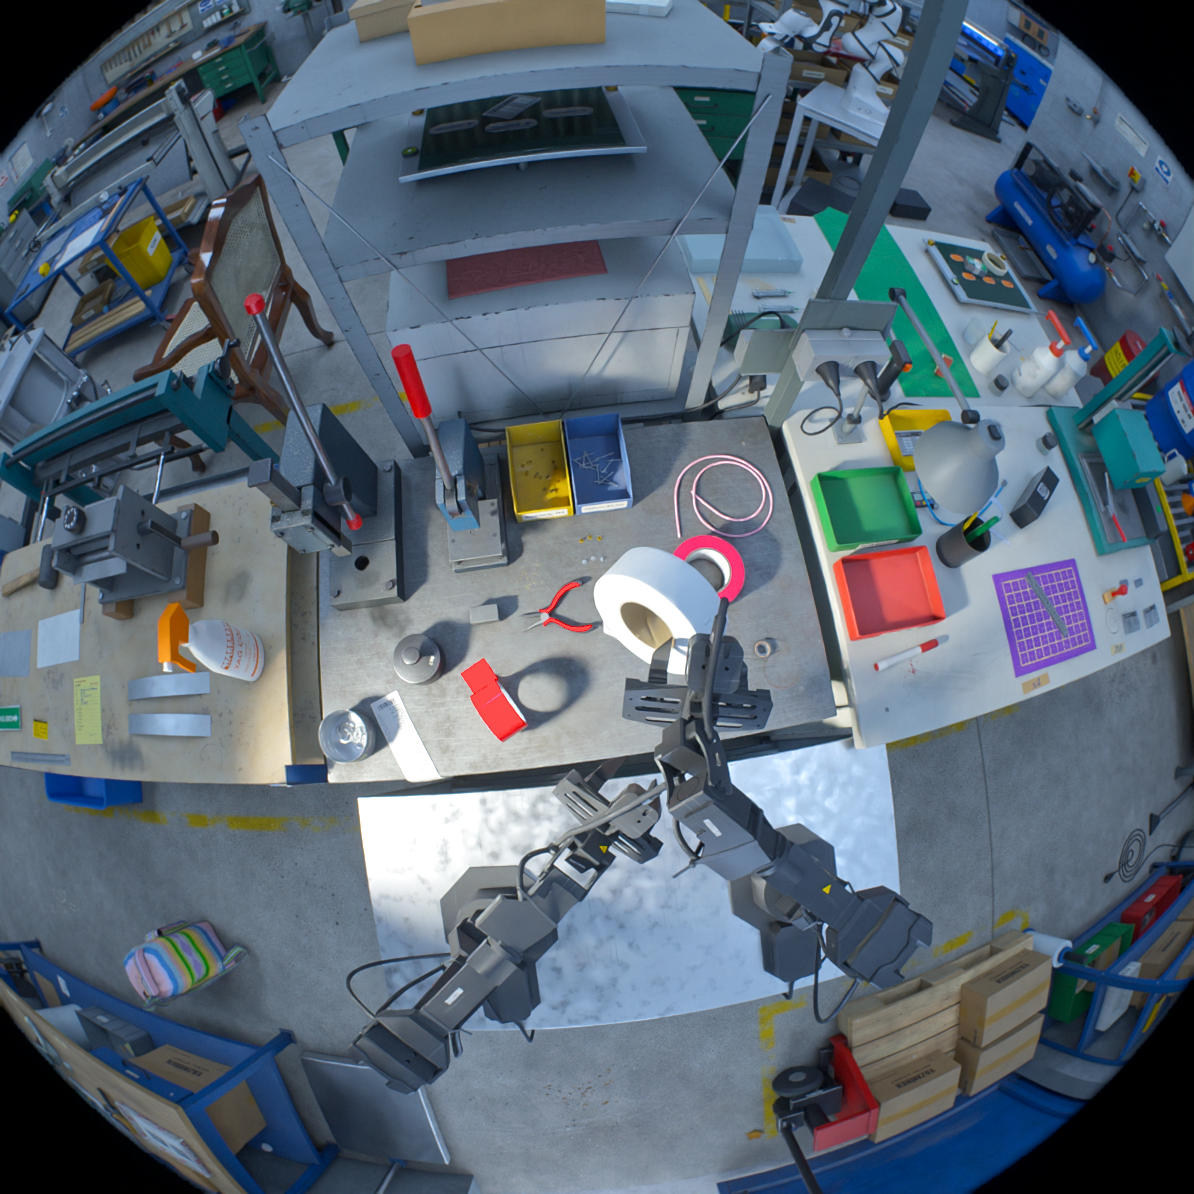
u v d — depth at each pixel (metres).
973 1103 1.092
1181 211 0.981
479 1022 0.828
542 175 0.686
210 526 0.992
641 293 0.834
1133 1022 0.680
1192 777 1.538
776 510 1.037
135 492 0.787
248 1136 0.938
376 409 2.098
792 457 1.088
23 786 1.622
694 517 1.034
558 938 0.873
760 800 0.948
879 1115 1.027
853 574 0.997
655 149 0.708
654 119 0.740
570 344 0.928
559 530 1.030
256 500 1.005
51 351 1.441
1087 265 1.902
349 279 0.665
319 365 2.176
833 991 1.465
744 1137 1.278
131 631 0.930
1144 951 0.919
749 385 1.132
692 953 0.868
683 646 0.640
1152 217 1.293
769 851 0.468
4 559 0.988
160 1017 1.218
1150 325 1.774
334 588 0.950
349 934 1.549
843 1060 1.235
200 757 0.862
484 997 0.548
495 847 0.931
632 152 0.670
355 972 0.685
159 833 1.619
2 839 1.515
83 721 0.872
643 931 0.883
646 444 1.078
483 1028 0.824
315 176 2.652
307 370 2.172
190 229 2.606
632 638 0.709
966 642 0.957
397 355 0.577
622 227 0.660
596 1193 1.197
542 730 0.930
